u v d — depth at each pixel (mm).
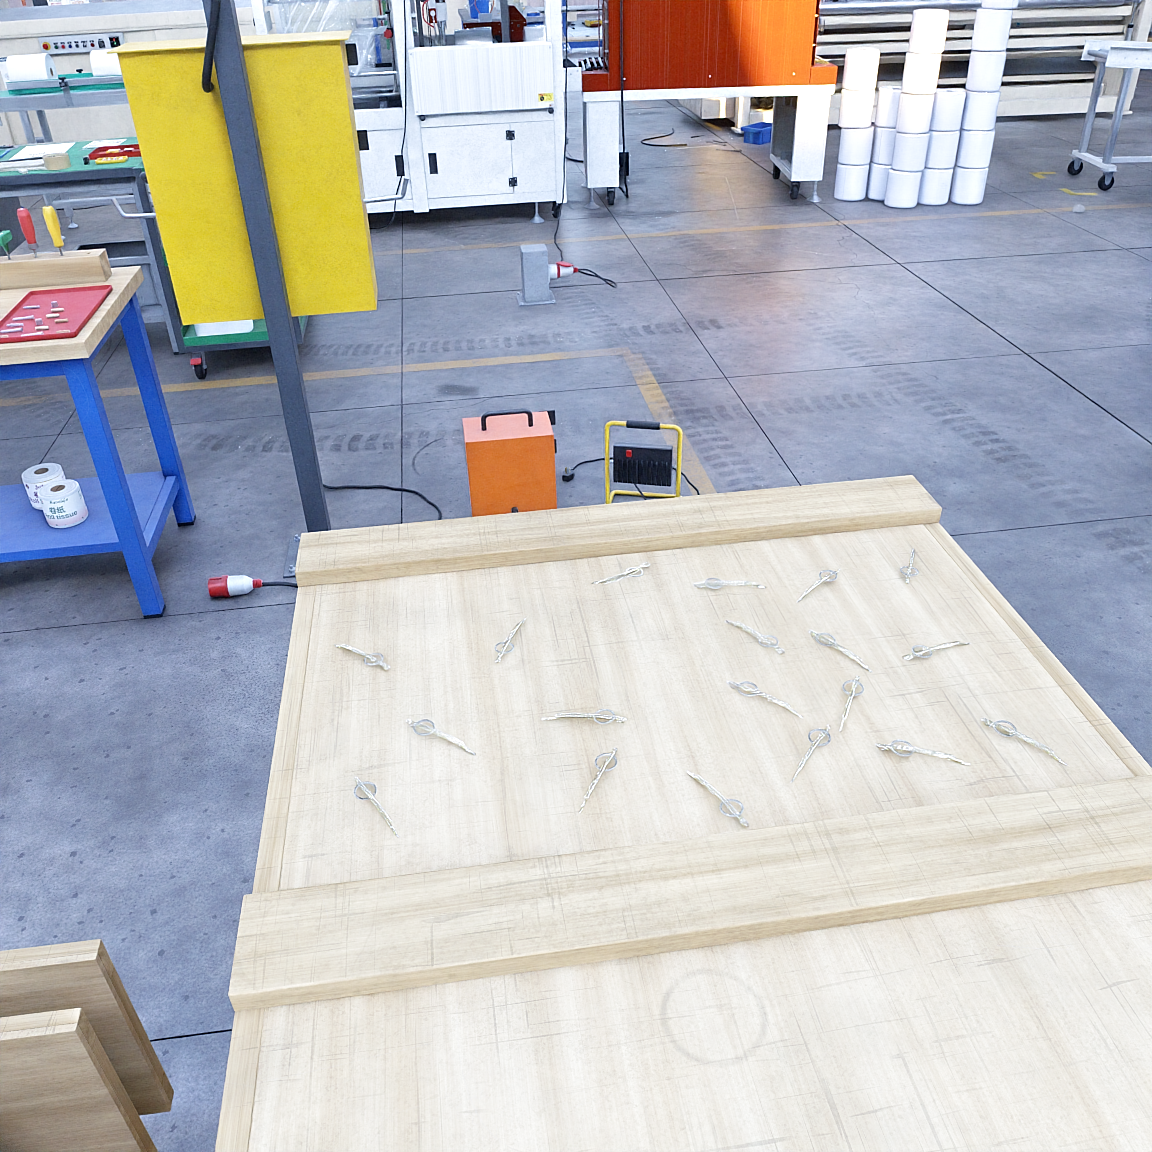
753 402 3795
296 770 928
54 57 7329
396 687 1024
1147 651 2490
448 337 4464
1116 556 2851
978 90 5797
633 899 770
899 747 919
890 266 5156
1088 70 8622
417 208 5903
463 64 5488
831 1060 680
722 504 1272
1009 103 8302
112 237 6095
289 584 2815
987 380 3911
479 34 5888
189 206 2423
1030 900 784
